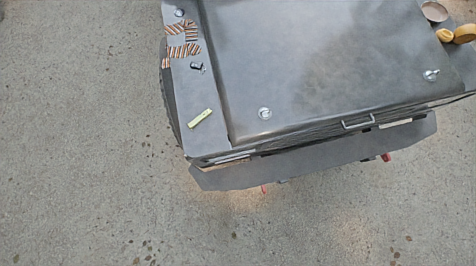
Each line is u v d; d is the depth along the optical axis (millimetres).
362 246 1640
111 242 1642
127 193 1766
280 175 1186
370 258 1613
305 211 1724
